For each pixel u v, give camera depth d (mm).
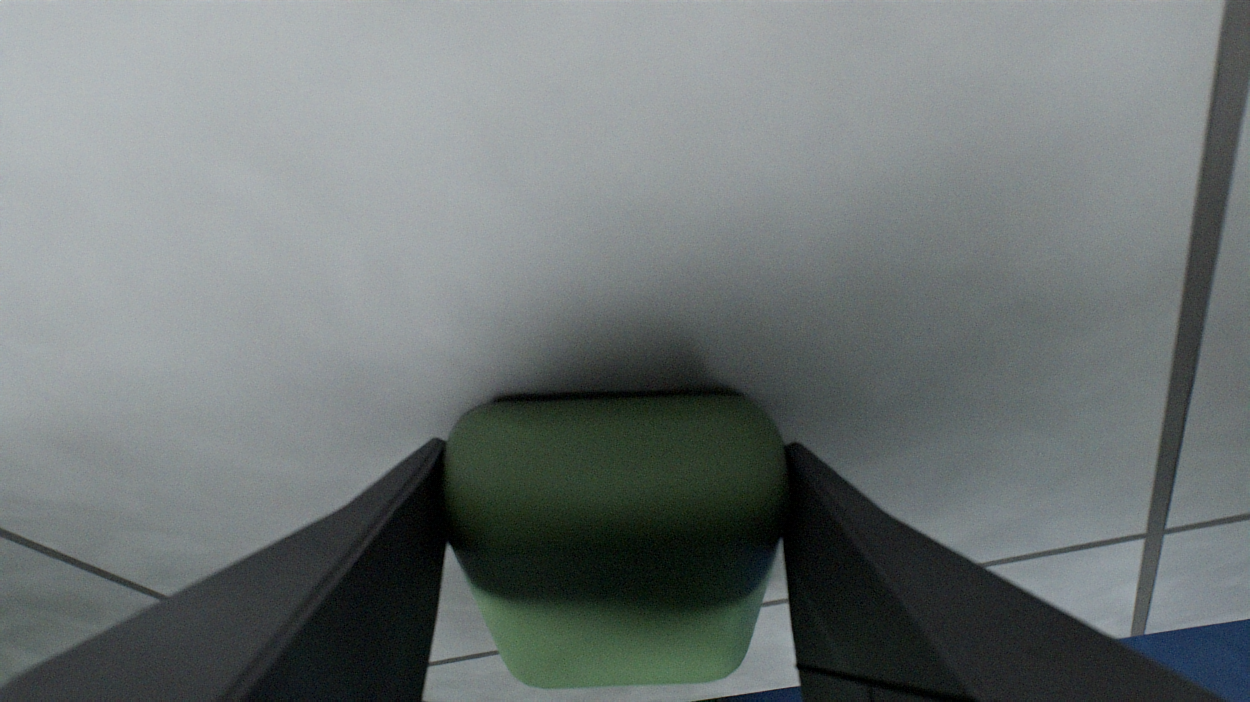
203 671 67
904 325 114
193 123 85
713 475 111
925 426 136
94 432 130
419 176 91
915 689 76
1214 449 145
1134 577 191
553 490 110
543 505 110
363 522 95
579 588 122
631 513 110
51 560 167
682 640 142
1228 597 204
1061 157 92
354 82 81
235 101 83
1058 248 103
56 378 118
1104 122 88
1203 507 163
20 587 177
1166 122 88
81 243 98
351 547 89
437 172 91
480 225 97
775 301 109
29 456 135
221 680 66
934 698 72
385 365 118
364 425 130
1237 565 188
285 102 83
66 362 115
